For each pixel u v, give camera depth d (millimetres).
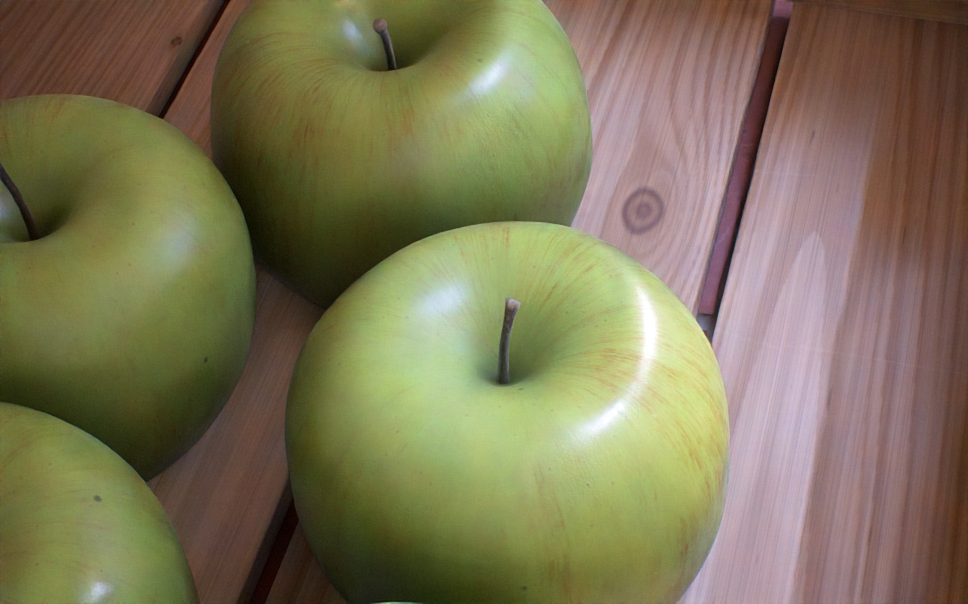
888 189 493
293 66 433
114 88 533
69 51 545
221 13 569
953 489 426
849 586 409
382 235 430
